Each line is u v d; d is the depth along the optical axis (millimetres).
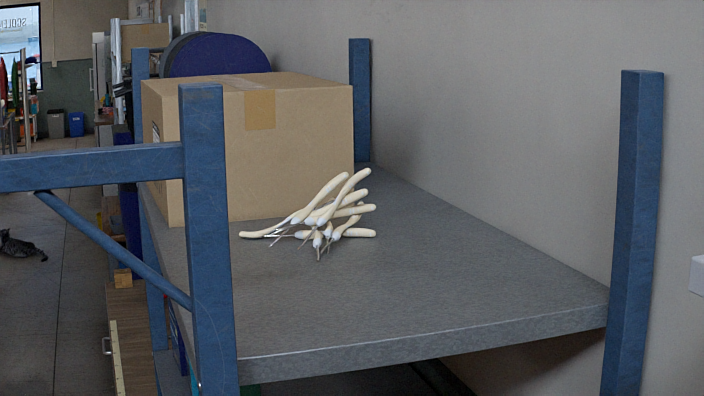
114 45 5652
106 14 13366
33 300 5542
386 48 1636
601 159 961
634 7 866
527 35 1104
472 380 1364
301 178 1297
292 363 783
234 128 1243
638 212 836
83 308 5417
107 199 4892
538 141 1103
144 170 681
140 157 678
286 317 871
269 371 777
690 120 795
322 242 1154
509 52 1158
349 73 1731
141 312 2877
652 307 880
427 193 1449
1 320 5132
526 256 1073
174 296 717
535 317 863
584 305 887
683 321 826
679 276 831
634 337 871
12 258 6536
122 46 4899
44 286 5850
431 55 1426
